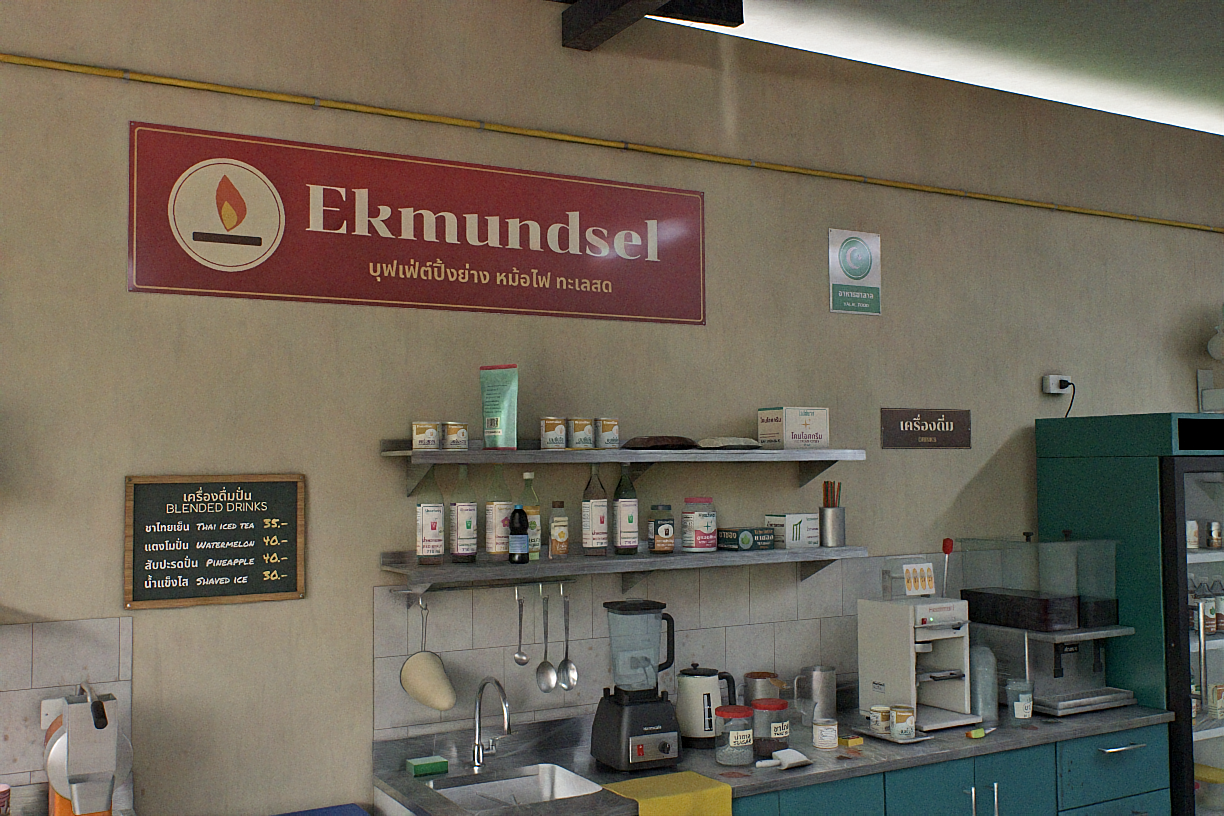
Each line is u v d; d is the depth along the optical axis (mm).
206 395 3215
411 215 3522
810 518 3988
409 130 3535
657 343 3921
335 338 3396
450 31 3614
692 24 4305
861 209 4379
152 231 3165
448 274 3570
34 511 2998
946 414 4534
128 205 3139
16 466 2983
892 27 4353
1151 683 4218
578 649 3722
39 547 3000
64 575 3025
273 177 3328
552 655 3677
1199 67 4828
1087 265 4968
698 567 3953
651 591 3861
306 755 3300
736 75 4130
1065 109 4948
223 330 3245
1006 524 4666
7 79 3015
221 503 3211
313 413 3355
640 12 3517
